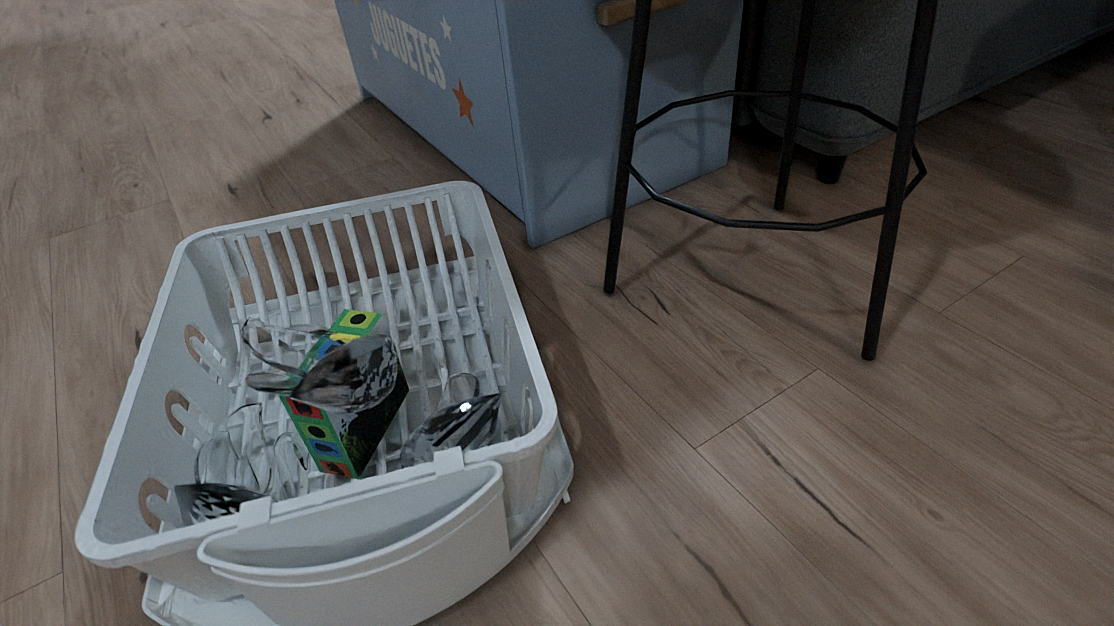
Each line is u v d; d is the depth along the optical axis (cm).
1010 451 64.3
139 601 58.6
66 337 88.2
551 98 84.1
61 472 70.5
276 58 172.2
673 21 88.8
